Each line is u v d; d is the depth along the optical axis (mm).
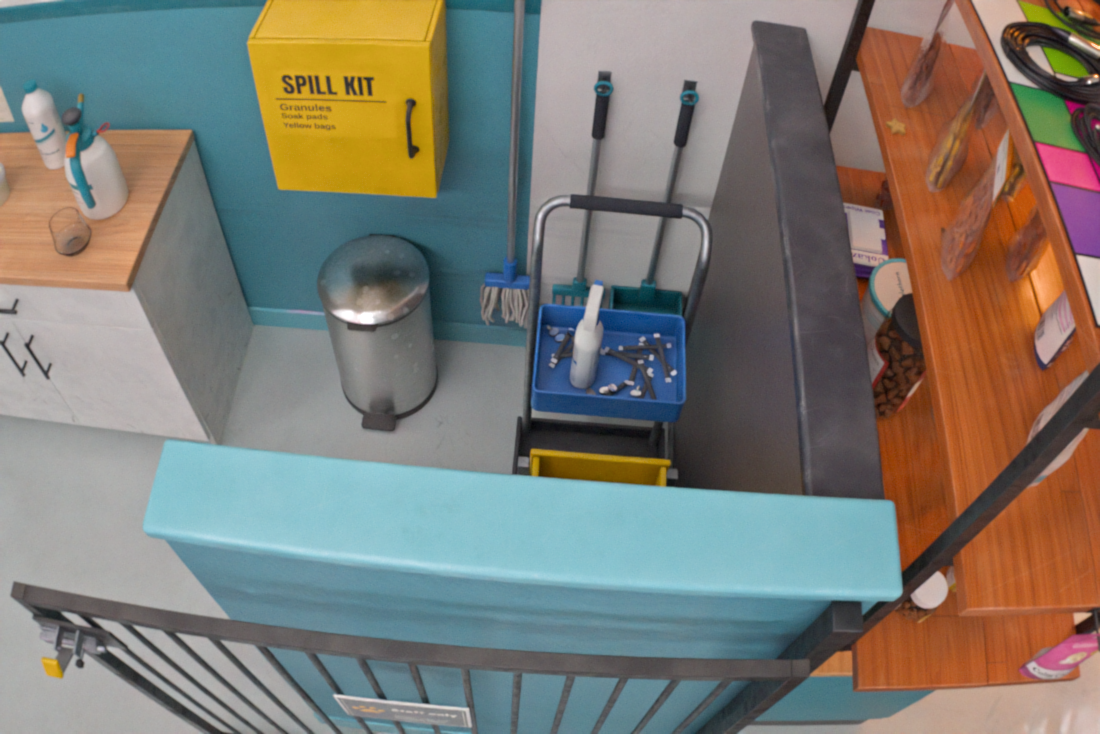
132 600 2222
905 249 1338
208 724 1893
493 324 2659
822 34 1728
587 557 1070
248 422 2540
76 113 1659
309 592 1211
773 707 1968
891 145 1439
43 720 2007
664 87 1891
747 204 1755
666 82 1879
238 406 2565
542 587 1114
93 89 1925
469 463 2518
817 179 1476
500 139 2052
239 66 1880
